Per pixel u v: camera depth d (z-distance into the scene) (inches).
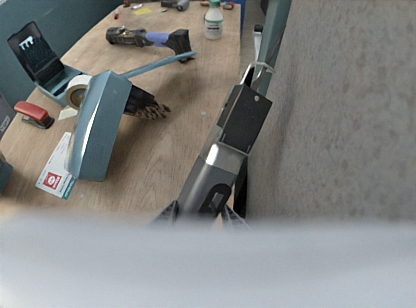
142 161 14.83
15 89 55.33
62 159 14.70
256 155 15.59
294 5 7.70
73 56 23.61
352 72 3.83
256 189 14.05
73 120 16.99
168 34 19.69
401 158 2.37
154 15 30.25
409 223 1.97
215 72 20.69
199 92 18.91
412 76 2.03
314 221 5.16
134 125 16.66
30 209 12.18
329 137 4.93
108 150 12.07
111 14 32.20
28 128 16.53
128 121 16.89
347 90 4.09
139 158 14.96
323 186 4.98
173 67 21.12
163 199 13.33
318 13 5.34
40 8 53.14
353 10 3.39
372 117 3.19
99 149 11.56
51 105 18.22
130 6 34.23
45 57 17.01
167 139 15.93
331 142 4.80
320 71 5.54
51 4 58.39
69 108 17.85
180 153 15.27
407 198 2.13
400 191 2.31
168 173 14.37
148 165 14.67
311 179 5.78
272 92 11.98
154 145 15.61
